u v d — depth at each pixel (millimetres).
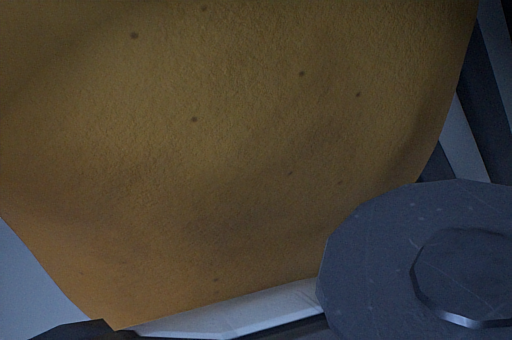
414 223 79
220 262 118
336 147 107
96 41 89
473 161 326
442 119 123
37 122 94
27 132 95
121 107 93
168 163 99
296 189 111
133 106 93
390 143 112
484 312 73
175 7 89
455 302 73
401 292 74
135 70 91
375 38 99
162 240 111
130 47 90
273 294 77
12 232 162
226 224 111
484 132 264
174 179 101
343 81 101
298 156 105
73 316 188
